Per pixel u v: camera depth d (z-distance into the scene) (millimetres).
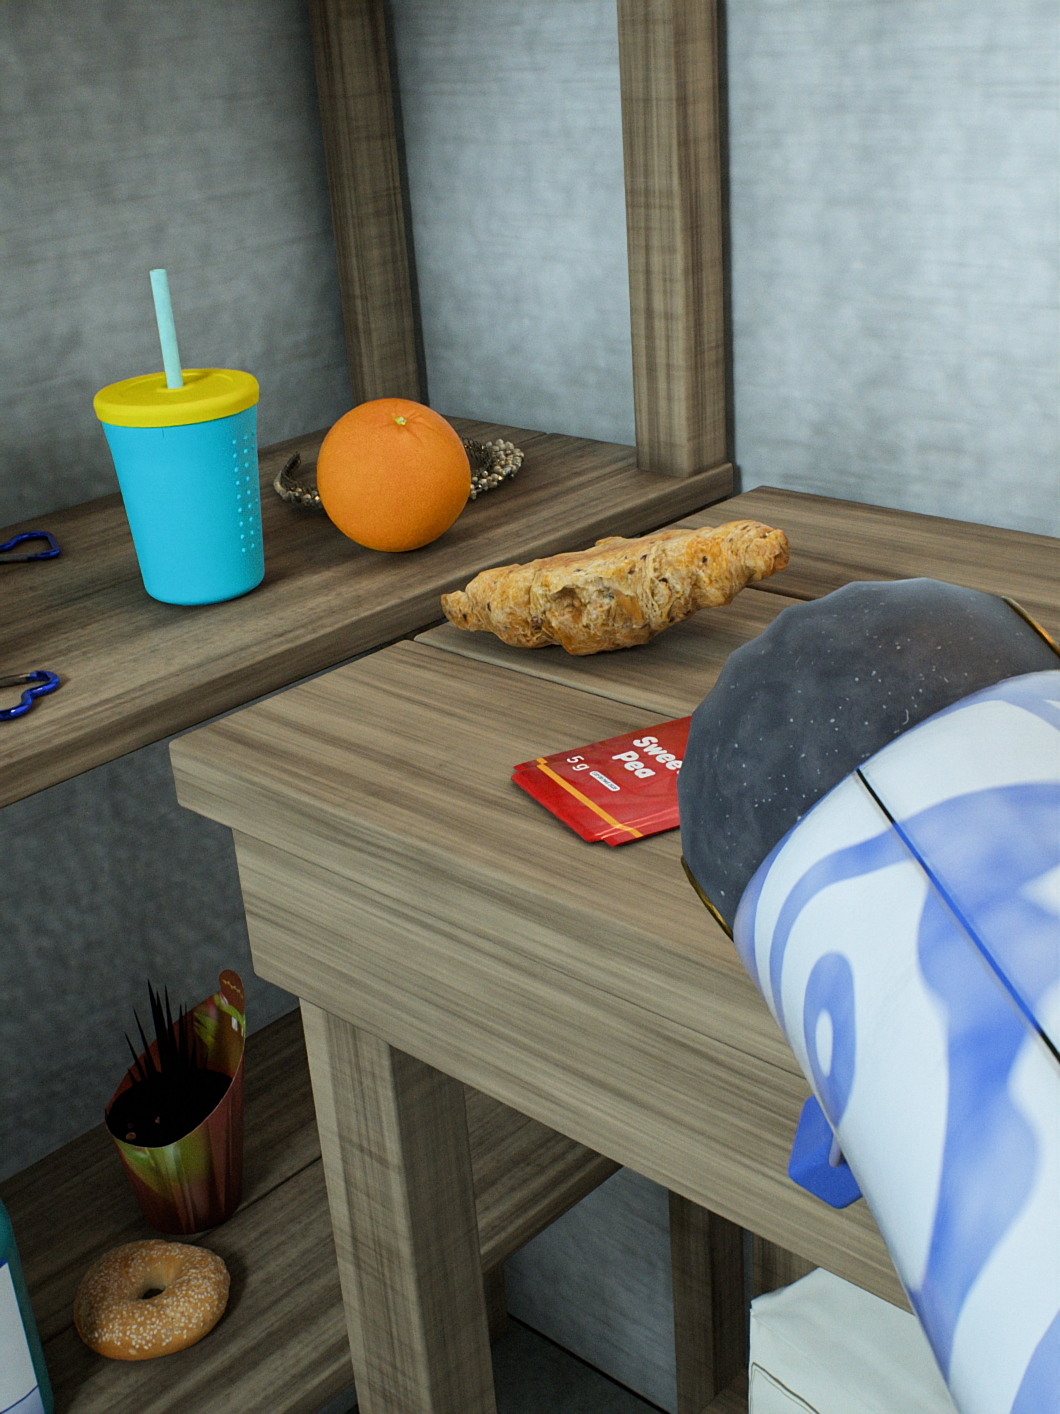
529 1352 1522
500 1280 1518
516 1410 1463
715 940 563
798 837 236
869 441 975
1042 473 909
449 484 883
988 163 869
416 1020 690
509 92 1066
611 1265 1427
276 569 906
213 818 734
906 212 910
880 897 207
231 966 1249
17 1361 893
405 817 658
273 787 694
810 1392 908
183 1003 1223
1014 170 861
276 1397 939
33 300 1008
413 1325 825
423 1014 686
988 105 859
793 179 950
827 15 901
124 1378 959
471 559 900
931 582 281
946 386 930
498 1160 1109
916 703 259
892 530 928
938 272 909
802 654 271
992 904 190
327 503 892
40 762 719
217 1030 1087
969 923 190
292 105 1111
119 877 1154
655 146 941
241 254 1109
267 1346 974
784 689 269
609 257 1057
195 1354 972
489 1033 659
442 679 780
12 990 1112
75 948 1141
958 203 888
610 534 961
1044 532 920
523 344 1132
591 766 677
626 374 1080
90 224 1024
